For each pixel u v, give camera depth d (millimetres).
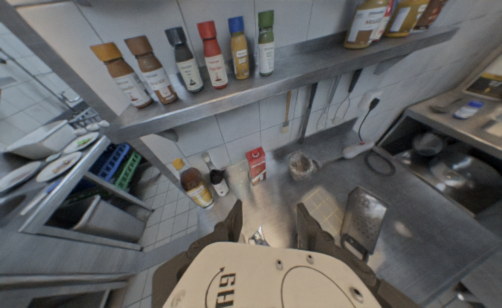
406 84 730
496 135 636
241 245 70
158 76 235
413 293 347
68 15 223
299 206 122
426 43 362
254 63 374
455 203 795
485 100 814
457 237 409
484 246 388
